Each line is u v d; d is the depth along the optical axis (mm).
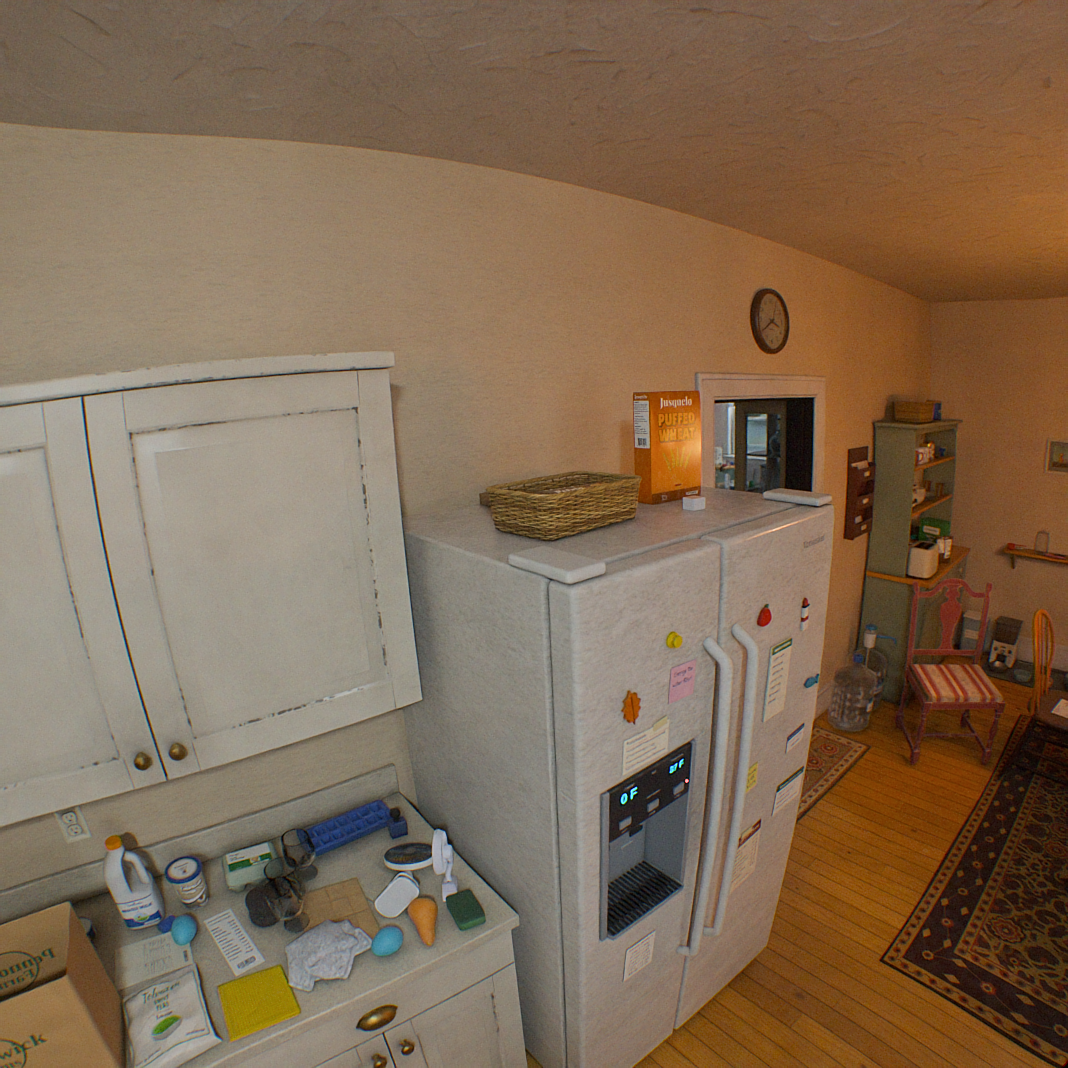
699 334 2265
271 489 1099
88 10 666
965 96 1005
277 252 1304
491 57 981
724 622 1197
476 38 907
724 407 10071
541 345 1818
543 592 993
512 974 1293
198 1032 854
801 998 1662
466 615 1218
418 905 1198
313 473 1145
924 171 1455
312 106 1098
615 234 1930
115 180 1041
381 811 1587
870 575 3571
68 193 989
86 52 752
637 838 1342
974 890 1945
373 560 1254
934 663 3759
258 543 1099
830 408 3027
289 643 1164
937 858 2177
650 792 1130
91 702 934
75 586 895
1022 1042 1354
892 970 1690
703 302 2255
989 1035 1397
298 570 1156
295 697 1189
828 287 2877
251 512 1082
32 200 949
